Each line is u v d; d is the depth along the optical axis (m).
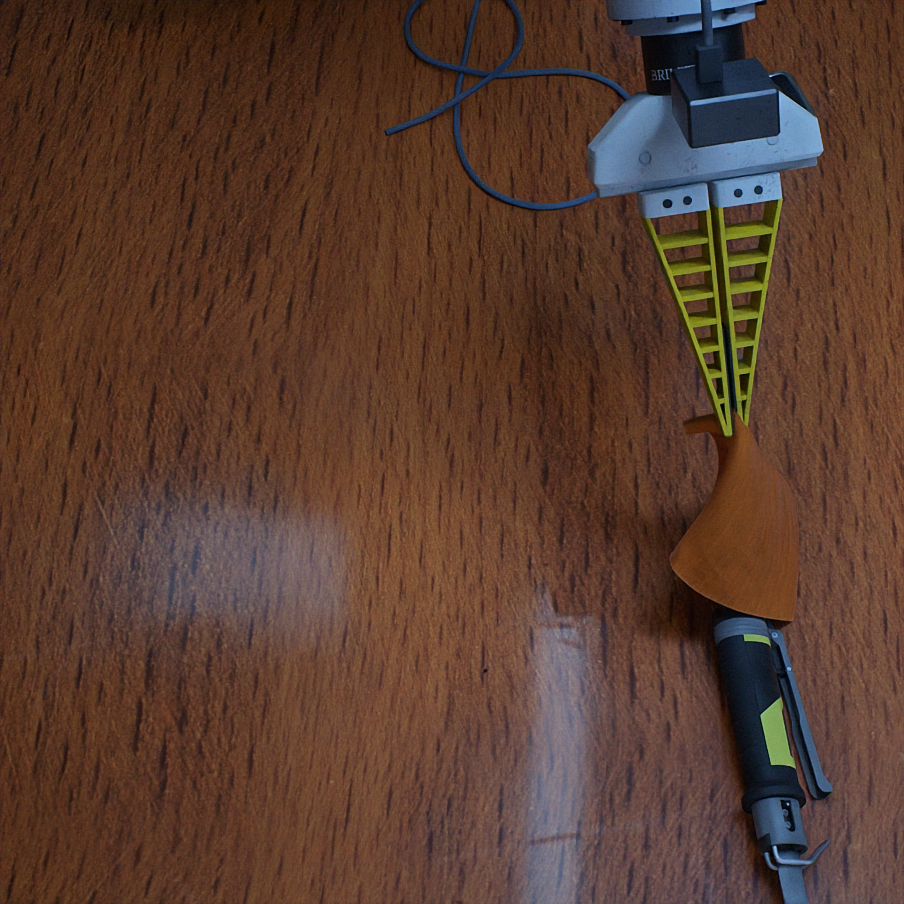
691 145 0.938
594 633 1.151
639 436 1.217
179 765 1.111
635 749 1.116
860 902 1.072
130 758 1.113
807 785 1.105
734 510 1.076
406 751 1.115
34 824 1.093
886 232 1.294
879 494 1.197
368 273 1.277
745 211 1.302
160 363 1.243
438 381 1.237
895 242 1.290
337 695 1.132
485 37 1.376
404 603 1.161
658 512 1.191
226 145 1.329
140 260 1.282
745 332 1.063
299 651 1.145
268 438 1.216
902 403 1.229
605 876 1.079
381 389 1.234
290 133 1.334
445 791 1.103
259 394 1.232
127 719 1.124
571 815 1.096
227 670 1.139
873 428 1.220
